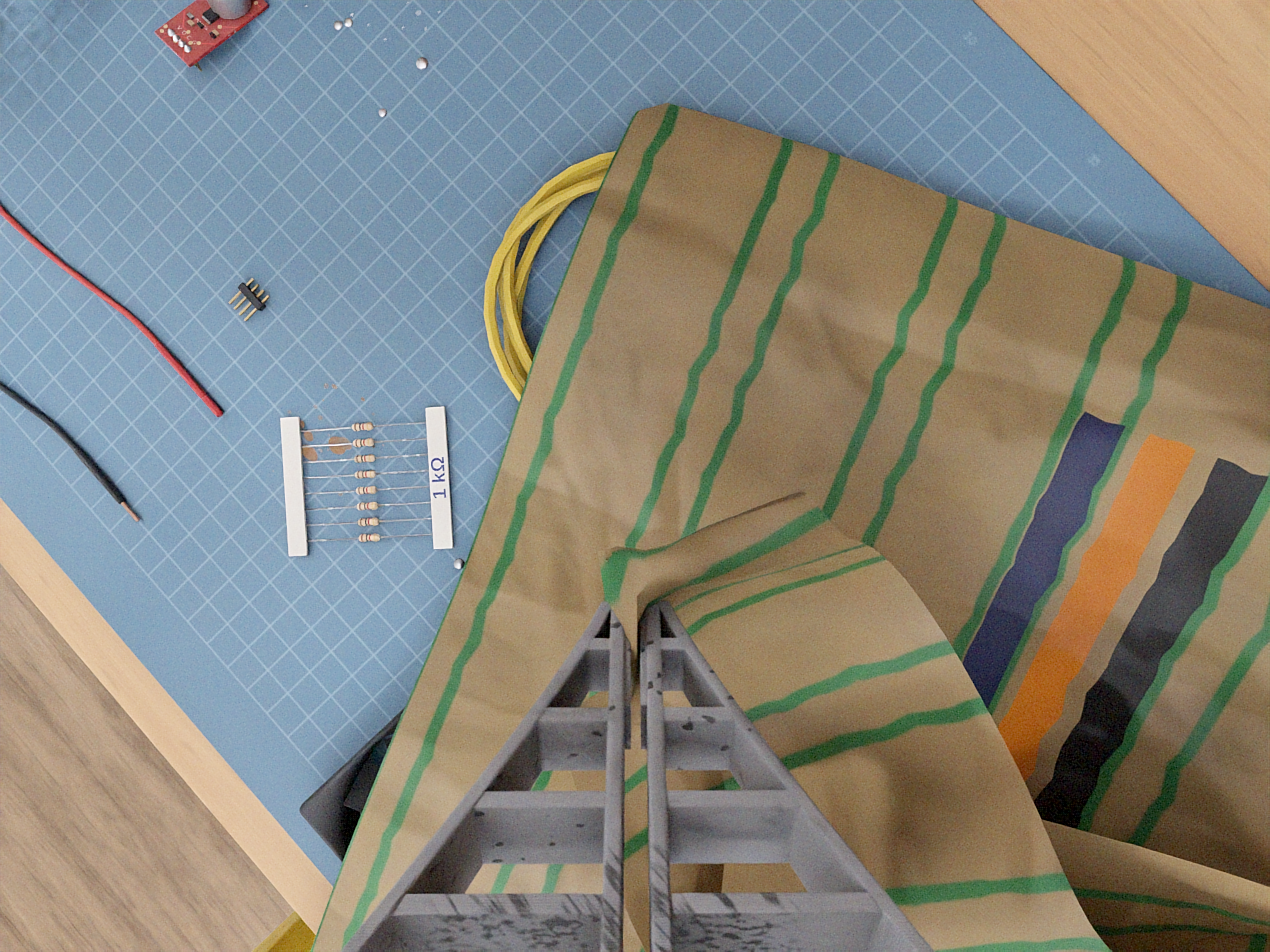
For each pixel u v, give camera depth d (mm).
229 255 290
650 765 128
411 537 284
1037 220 259
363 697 287
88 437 297
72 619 302
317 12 285
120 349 295
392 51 282
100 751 1178
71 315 297
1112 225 256
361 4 283
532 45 276
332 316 286
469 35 279
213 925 1163
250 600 291
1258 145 253
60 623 302
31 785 1192
